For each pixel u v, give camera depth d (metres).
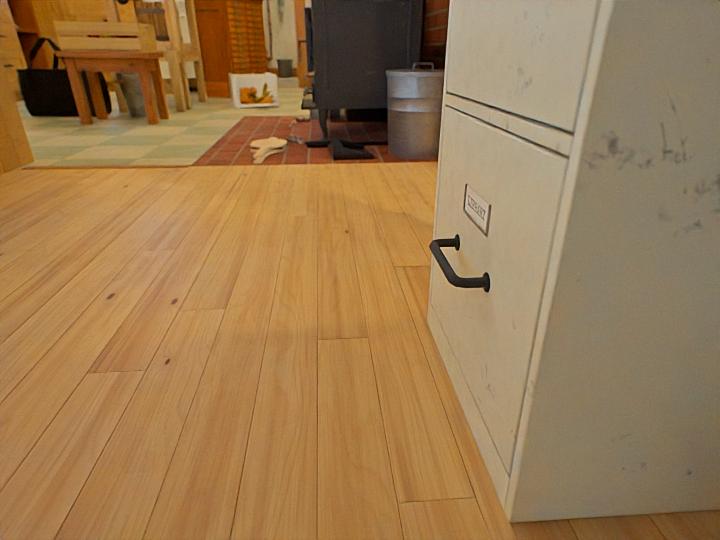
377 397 0.636
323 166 1.896
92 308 0.857
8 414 0.612
